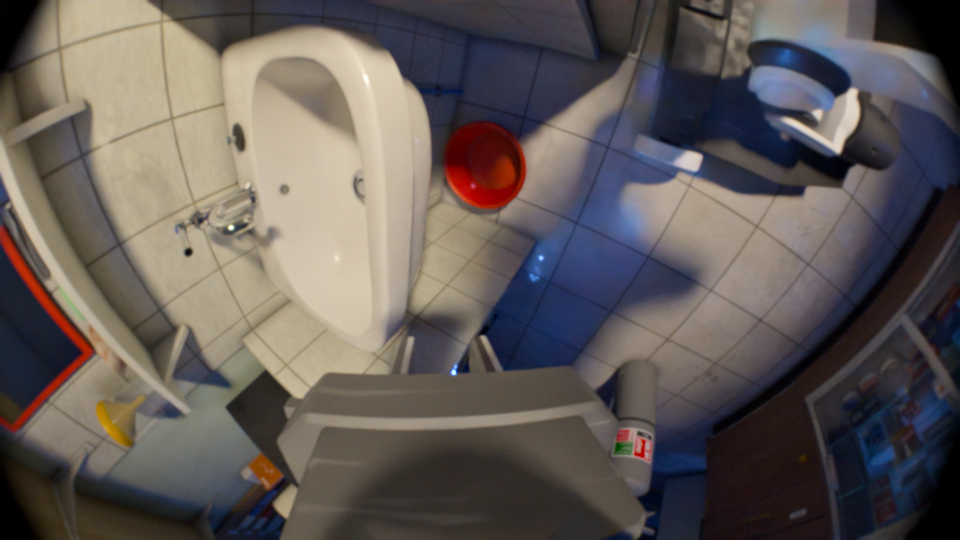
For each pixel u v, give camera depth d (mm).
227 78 263
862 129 171
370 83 188
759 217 631
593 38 463
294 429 65
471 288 819
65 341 132
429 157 334
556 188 958
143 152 212
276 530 858
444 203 1202
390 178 240
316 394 74
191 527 374
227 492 558
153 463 305
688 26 377
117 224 207
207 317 425
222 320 464
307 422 65
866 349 360
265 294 564
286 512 395
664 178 755
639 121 704
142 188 231
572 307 1196
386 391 81
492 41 758
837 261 490
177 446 379
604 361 1268
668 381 1140
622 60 625
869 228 361
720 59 380
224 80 269
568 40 509
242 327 524
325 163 441
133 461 252
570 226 1010
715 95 438
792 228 570
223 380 506
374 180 237
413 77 679
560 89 764
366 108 199
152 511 272
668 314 982
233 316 491
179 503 366
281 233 438
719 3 294
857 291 456
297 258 486
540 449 63
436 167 1047
